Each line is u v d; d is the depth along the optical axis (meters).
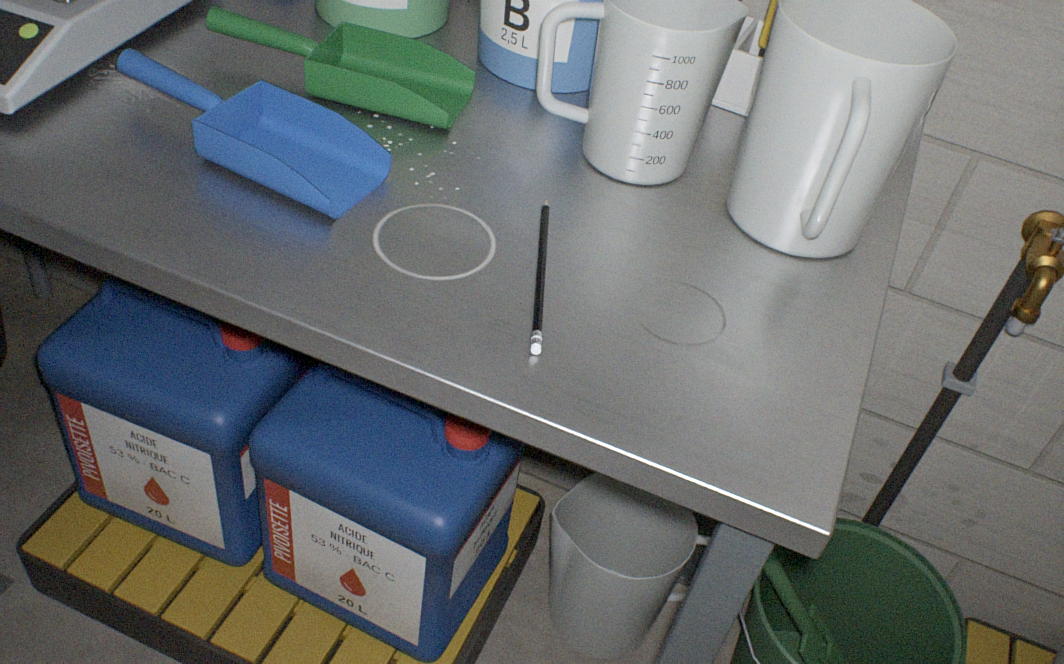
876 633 1.485
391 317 0.718
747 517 0.647
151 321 1.296
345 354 0.702
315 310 0.713
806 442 0.683
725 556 0.719
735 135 0.970
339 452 1.182
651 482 0.661
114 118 0.852
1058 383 1.226
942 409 1.278
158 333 1.282
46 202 0.759
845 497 1.485
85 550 1.407
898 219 0.901
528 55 0.954
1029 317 1.054
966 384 1.238
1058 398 1.239
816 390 0.722
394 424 1.225
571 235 0.817
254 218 0.779
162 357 1.253
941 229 1.160
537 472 1.730
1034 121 1.043
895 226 0.892
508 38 0.952
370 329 0.706
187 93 0.829
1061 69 1.000
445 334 0.713
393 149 0.874
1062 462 1.296
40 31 0.835
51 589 1.424
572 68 0.965
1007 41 1.004
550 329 0.731
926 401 1.320
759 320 0.771
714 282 0.798
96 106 0.862
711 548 0.720
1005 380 1.253
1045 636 1.504
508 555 1.500
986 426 1.307
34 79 0.824
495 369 0.694
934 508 1.431
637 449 0.658
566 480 1.713
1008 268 1.157
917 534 1.475
